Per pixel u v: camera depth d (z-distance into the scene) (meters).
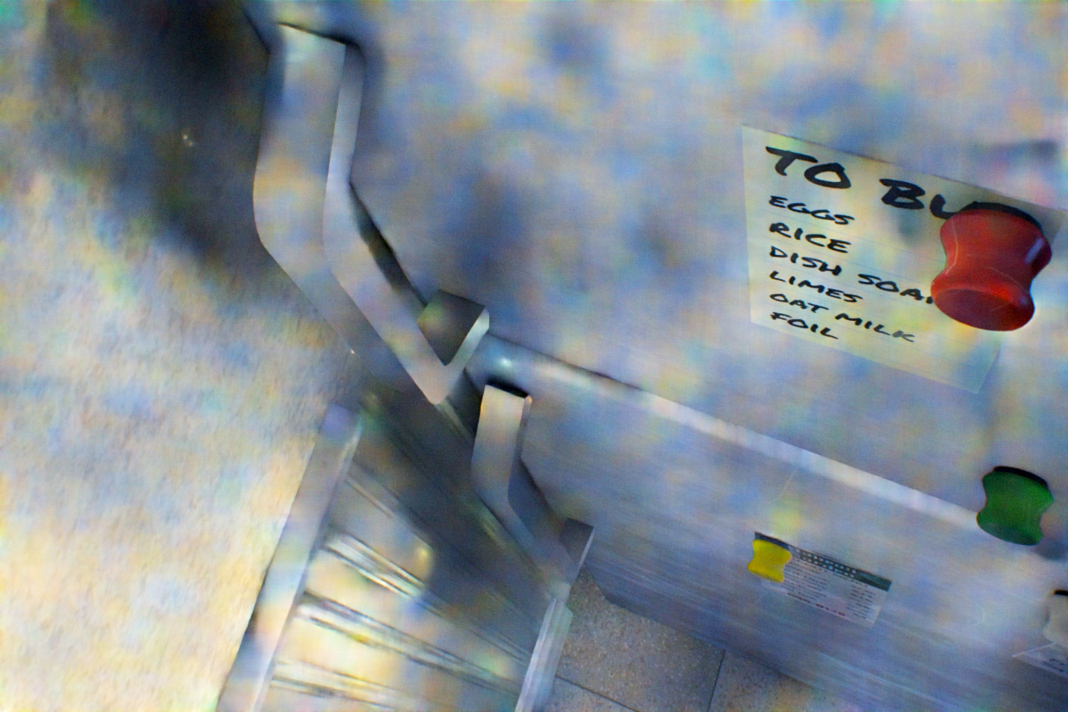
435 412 0.890
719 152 0.323
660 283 0.432
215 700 0.644
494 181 0.407
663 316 0.464
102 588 0.505
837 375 0.445
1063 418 0.396
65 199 0.416
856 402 0.464
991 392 0.400
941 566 0.655
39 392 0.430
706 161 0.331
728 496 0.711
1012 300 0.280
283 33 0.351
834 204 0.322
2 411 0.413
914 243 0.323
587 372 0.607
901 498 0.570
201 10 0.465
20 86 0.380
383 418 0.784
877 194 0.307
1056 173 0.268
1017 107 0.252
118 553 0.510
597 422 0.673
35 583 0.457
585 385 0.613
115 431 0.483
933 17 0.236
